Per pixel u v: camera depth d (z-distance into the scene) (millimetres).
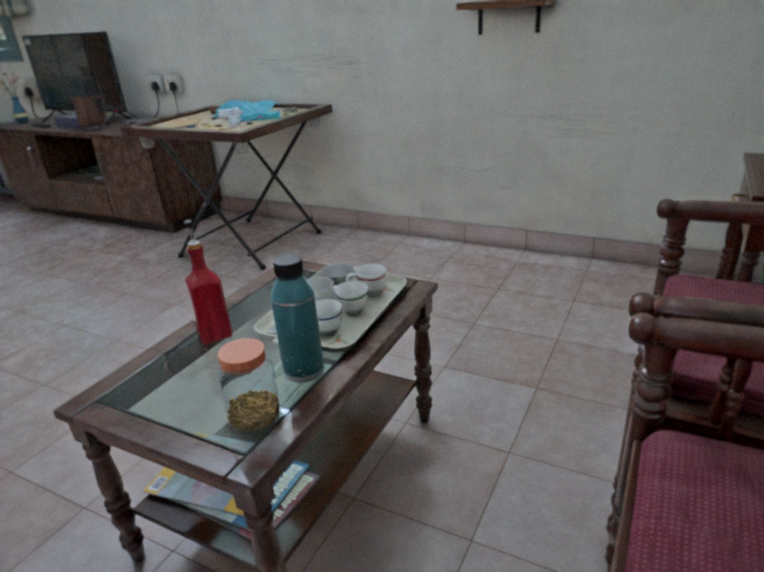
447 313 2194
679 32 2060
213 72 3085
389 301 1328
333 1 2602
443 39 2452
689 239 2351
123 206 3201
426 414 1608
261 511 916
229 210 3471
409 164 2788
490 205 2688
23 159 3439
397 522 1326
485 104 2491
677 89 2139
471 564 1216
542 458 1481
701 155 2198
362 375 1203
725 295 1263
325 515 1356
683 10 2026
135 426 1008
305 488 1231
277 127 2449
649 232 2412
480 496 1380
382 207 2969
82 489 1479
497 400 1704
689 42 2059
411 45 2527
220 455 929
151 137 2488
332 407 1049
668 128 2210
